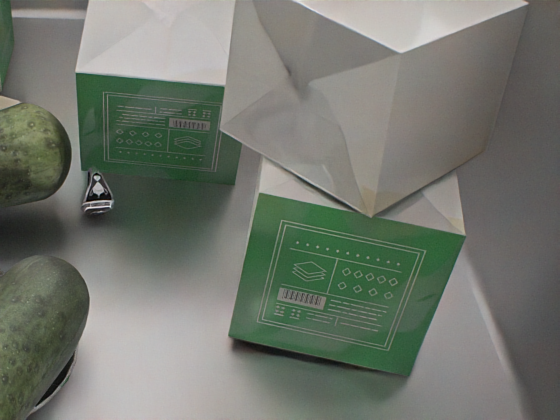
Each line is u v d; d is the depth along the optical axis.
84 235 0.603
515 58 0.559
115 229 0.609
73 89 0.711
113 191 0.634
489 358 0.553
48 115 0.586
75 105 0.697
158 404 0.516
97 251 0.594
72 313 0.503
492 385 0.539
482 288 0.588
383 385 0.534
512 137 0.559
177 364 0.536
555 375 0.504
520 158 0.549
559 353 0.501
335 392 0.529
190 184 0.644
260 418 0.513
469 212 0.613
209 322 0.559
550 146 0.517
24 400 0.472
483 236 0.592
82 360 0.533
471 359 0.551
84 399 0.515
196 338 0.550
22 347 0.476
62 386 0.520
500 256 0.569
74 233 0.604
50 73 0.723
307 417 0.516
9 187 0.578
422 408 0.525
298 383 0.531
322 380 0.534
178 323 0.557
